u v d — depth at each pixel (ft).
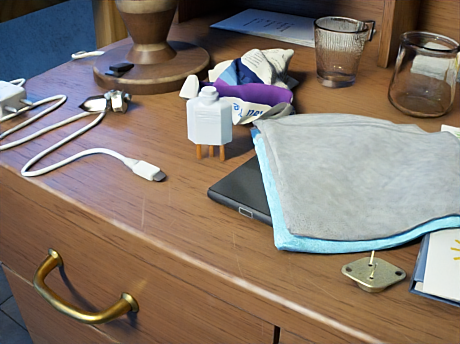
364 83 1.781
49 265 1.474
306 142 1.226
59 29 3.699
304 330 0.916
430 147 1.250
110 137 1.423
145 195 1.187
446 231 1.012
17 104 1.553
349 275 0.928
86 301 1.558
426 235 1.008
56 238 1.459
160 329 1.364
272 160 1.162
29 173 1.242
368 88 1.743
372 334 0.842
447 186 1.045
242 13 2.471
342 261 1.002
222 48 2.072
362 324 0.862
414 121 1.534
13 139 1.414
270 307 0.937
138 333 1.457
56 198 1.201
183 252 1.022
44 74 1.844
